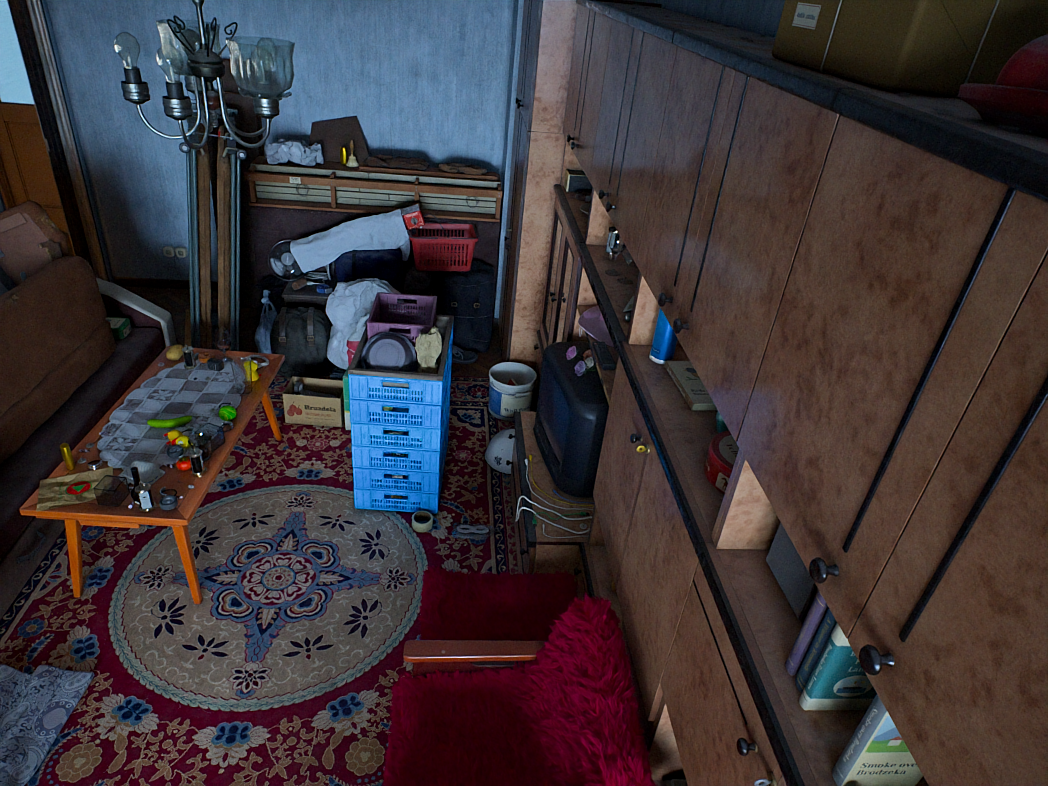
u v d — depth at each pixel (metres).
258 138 4.567
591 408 2.674
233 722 2.399
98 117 4.560
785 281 1.147
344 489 3.474
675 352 2.180
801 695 1.144
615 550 2.186
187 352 3.300
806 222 1.086
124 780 2.205
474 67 4.575
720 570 1.389
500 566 3.133
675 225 1.722
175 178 4.803
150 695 2.455
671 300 1.721
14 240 3.278
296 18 4.346
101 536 3.061
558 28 3.330
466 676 2.112
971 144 0.725
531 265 3.969
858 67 1.190
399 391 3.001
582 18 3.138
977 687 0.709
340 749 2.355
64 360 3.167
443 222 4.562
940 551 0.768
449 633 2.335
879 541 0.875
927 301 0.804
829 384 1.003
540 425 3.165
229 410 3.011
